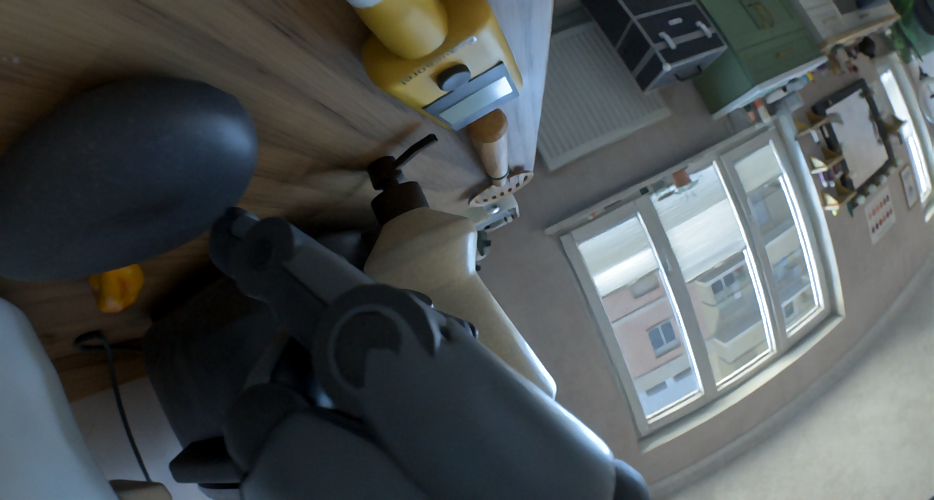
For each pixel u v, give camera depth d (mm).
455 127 142
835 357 1272
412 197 186
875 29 792
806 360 1323
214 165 73
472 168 313
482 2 79
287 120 112
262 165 132
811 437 1046
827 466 815
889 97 1178
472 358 52
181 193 70
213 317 168
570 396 1572
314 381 61
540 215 1583
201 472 139
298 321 59
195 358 170
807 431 1102
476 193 406
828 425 1012
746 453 1308
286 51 80
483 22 81
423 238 164
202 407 171
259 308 170
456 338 55
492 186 417
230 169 80
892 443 562
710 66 1205
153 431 237
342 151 160
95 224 53
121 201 55
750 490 1063
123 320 194
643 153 1494
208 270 214
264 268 64
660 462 1489
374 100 130
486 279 1630
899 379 772
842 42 893
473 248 187
